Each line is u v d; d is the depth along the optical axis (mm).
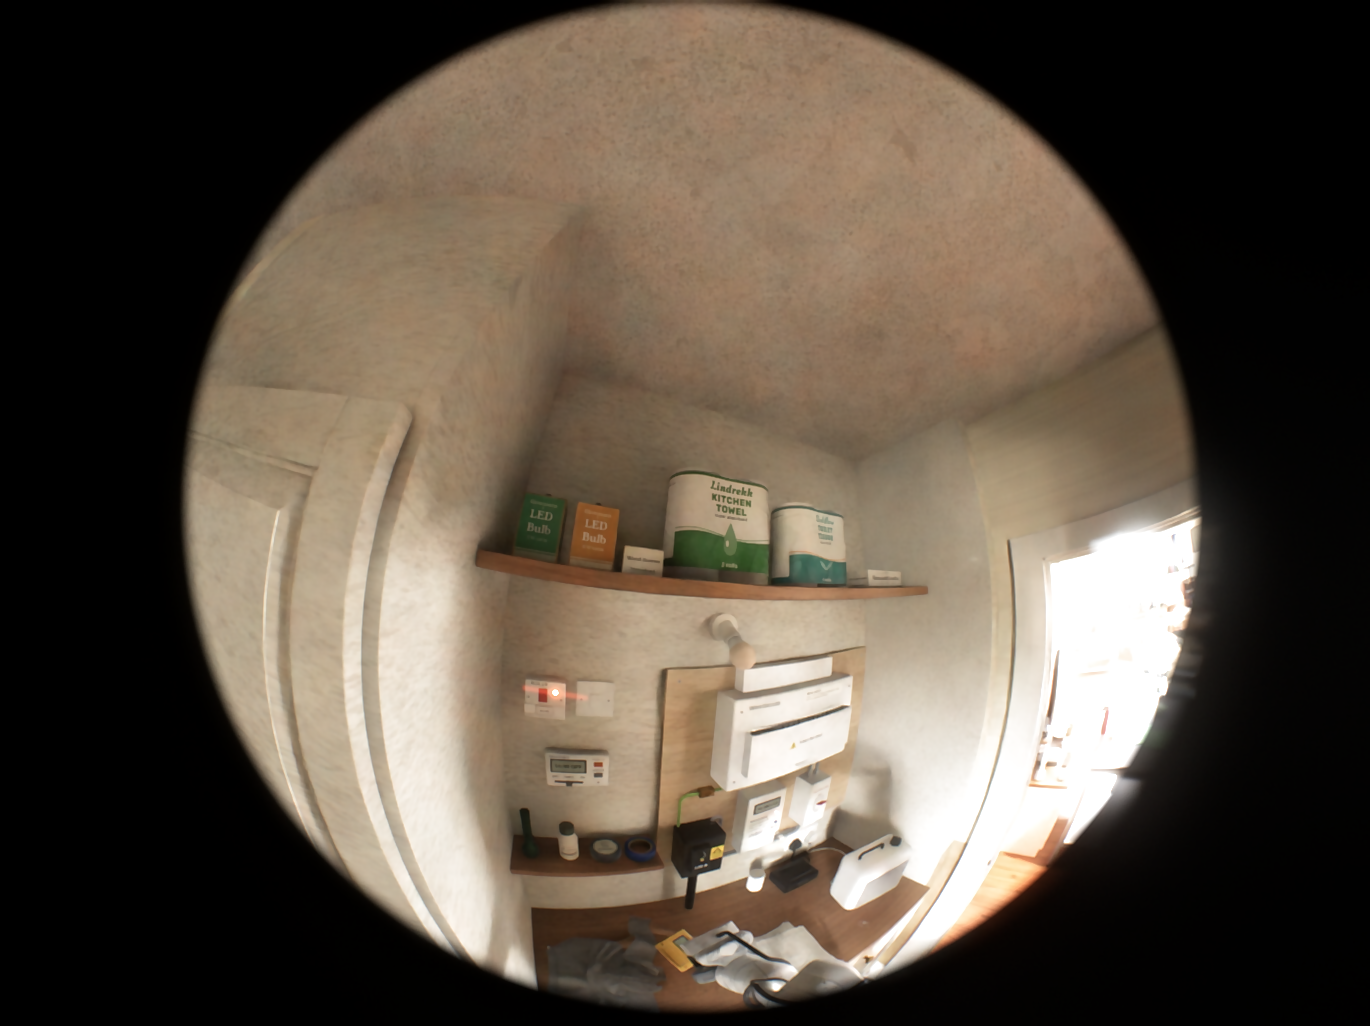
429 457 177
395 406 133
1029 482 498
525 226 247
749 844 467
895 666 740
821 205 280
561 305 449
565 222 275
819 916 233
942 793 389
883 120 110
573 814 418
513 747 433
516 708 468
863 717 775
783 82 99
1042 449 456
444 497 216
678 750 552
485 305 203
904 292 390
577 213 290
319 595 83
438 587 216
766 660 724
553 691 486
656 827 467
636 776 510
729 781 489
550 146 189
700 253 402
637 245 387
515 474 482
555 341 510
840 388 705
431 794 120
